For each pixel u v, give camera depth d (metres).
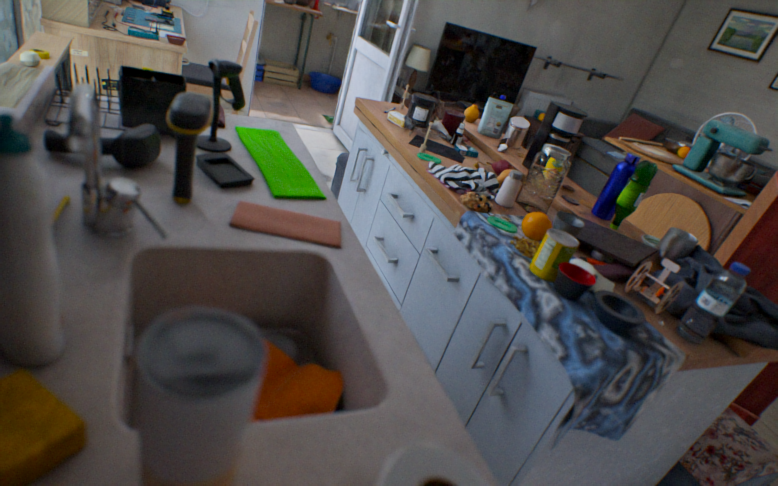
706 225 2.587
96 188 0.719
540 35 4.460
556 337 1.016
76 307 0.600
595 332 0.985
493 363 1.263
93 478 0.435
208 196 0.920
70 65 2.141
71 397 0.496
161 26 2.696
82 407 0.490
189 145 0.814
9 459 0.398
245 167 1.073
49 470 0.430
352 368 0.726
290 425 0.536
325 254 0.855
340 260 0.851
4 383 0.453
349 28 5.460
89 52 2.327
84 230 0.733
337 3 5.261
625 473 1.370
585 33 4.610
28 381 0.460
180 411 0.318
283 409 0.717
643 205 2.909
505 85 4.410
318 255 0.852
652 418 1.212
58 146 0.881
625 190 1.501
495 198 1.479
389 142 1.822
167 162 0.995
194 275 0.793
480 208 1.371
